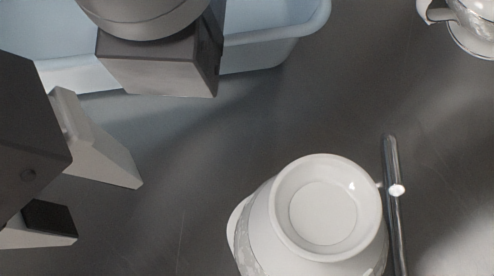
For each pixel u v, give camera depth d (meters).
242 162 0.753
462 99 0.764
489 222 0.731
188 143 0.759
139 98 0.773
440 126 0.757
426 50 0.779
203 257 0.729
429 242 0.727
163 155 0.757
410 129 0.757
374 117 0.761
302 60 0.779
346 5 0.794
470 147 0.751
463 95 0.765
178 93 0.651
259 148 0.756
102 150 0.480
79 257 0.732
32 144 0.428
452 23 0.779
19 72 0.452
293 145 0.756
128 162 0.508
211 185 0.747
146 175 0.752
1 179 0.434
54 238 0.522
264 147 0.756
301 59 0.780
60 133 0.447
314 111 0.765
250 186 0.746
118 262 0.730
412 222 0.733
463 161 0.747
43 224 0.516
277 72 0.777
